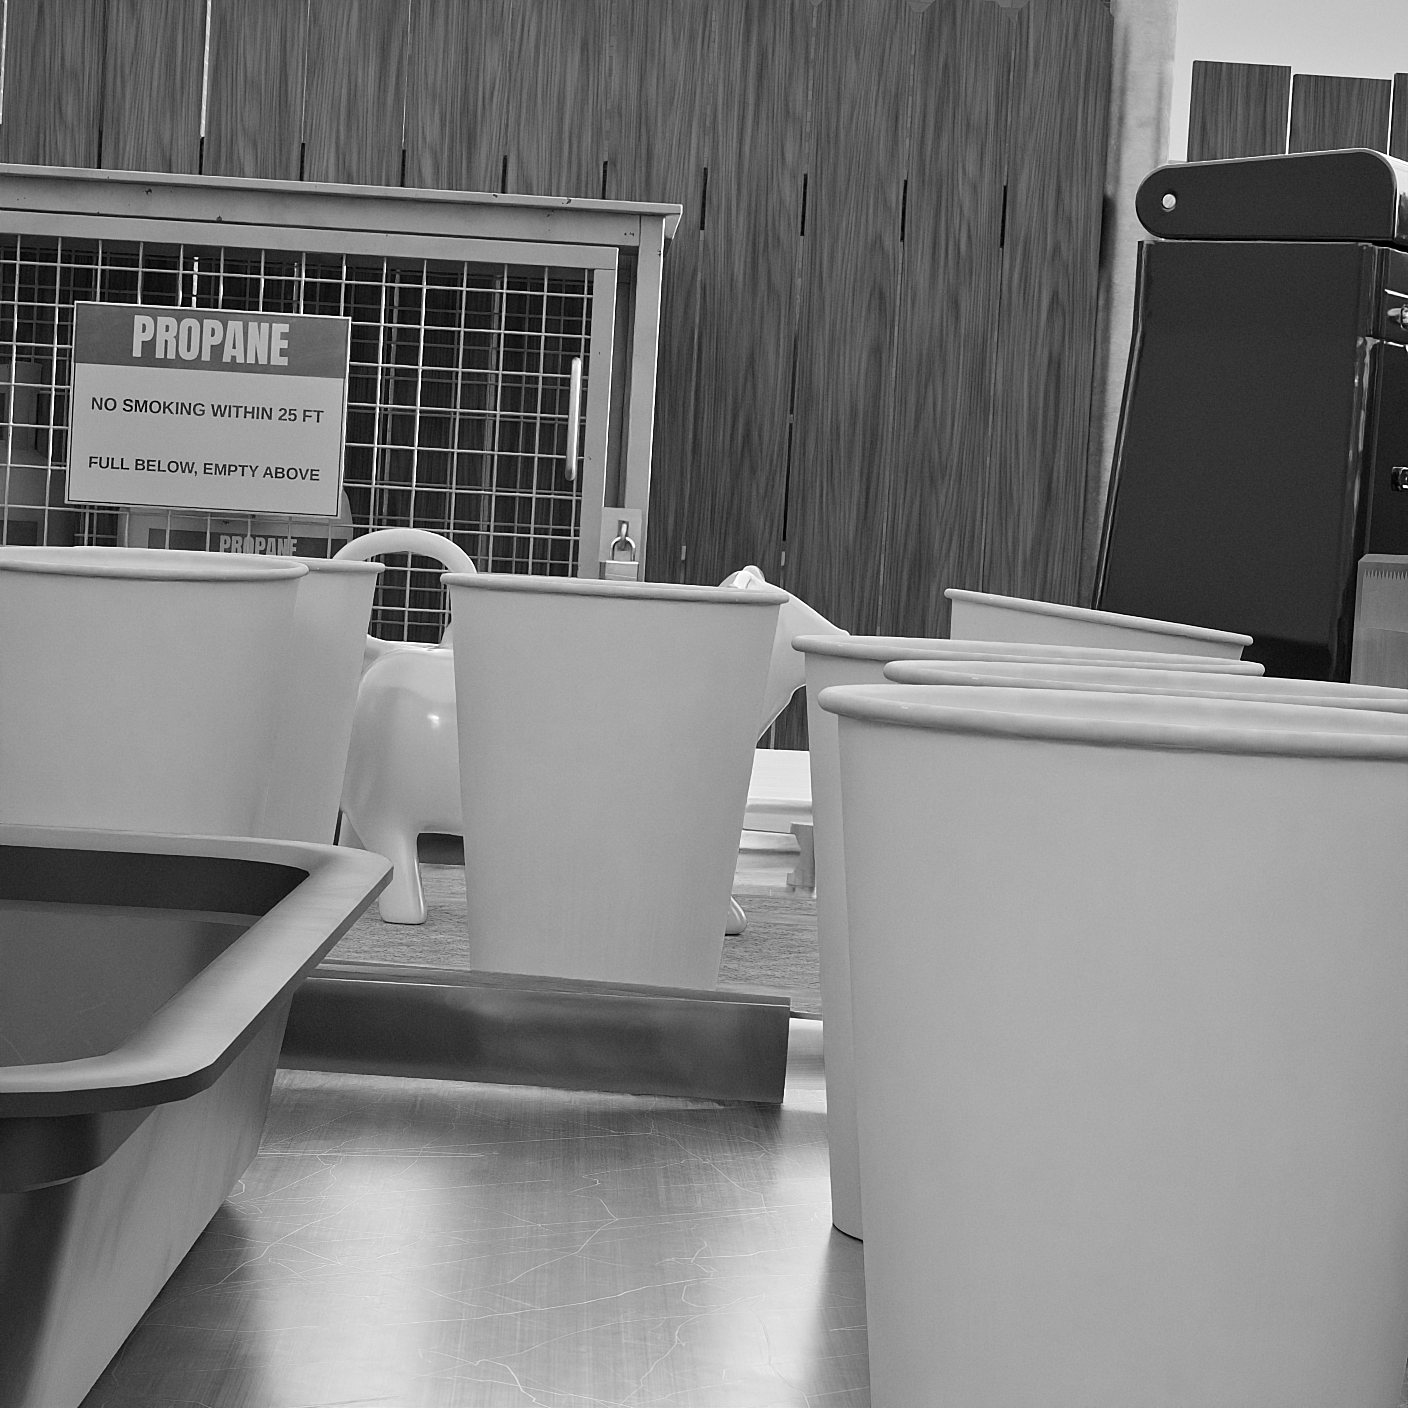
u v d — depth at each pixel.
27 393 4.644
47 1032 0.704
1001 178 5.244
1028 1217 0.428
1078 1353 0.428
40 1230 0.431
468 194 4.463
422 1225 0.670
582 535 4.495
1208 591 1.153
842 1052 0.680
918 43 5.231
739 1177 0.739
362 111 5.207
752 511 5.257
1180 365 1.160
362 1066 0.825
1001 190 5.245
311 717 1.021
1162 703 0.499
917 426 5.258
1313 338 1.138
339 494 4.478
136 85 5.194
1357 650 0.897
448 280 5.224
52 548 0.964
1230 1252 0.424
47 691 0.898
